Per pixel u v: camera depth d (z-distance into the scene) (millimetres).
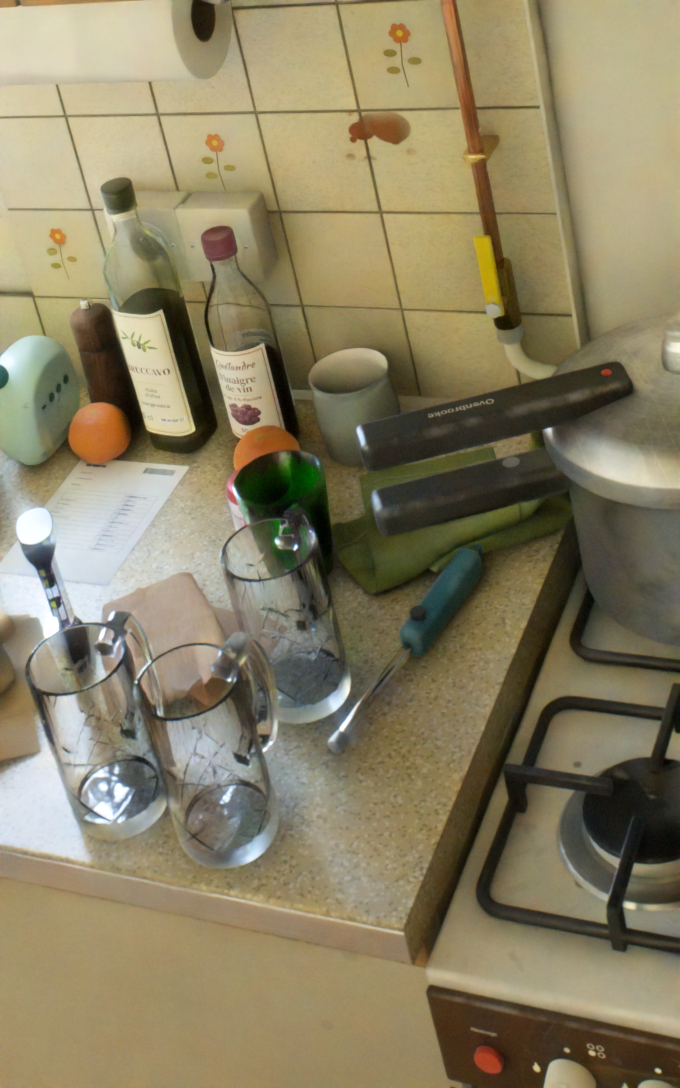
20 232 1918
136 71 1562
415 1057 1344
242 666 1467
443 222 1692
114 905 1412
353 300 1778
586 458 1374
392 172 1690
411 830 1308
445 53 1608
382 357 1732
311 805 1351
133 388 1872
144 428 1871
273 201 1762
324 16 1642
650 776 1326
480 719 1393
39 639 1571
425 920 1270
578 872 1291
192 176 1789
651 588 1398
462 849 1338
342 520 1657
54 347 1852
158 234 1807
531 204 1644
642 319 1510
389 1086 1374
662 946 1208
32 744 1474
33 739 1479
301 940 1286
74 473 1822
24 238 1920
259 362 1730
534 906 1276
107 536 1713
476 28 1584
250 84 1712
